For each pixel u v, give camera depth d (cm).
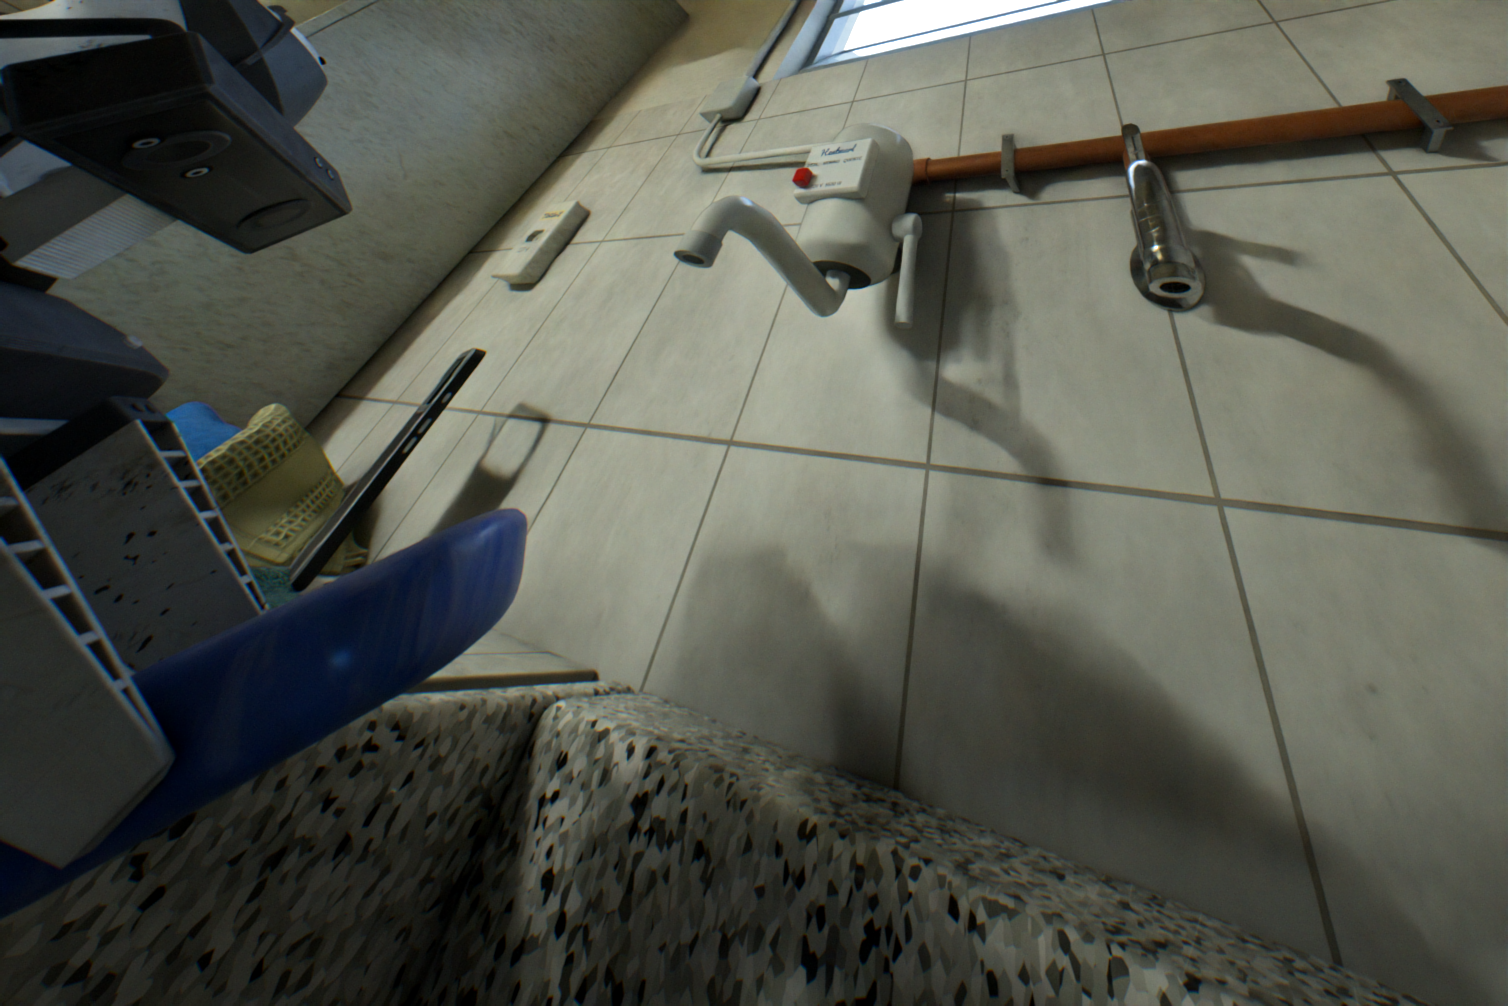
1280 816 19.6
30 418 13.5
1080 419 32.0
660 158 80.0
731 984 17.2
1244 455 27.9
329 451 56.5
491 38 89.8
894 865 17.9
